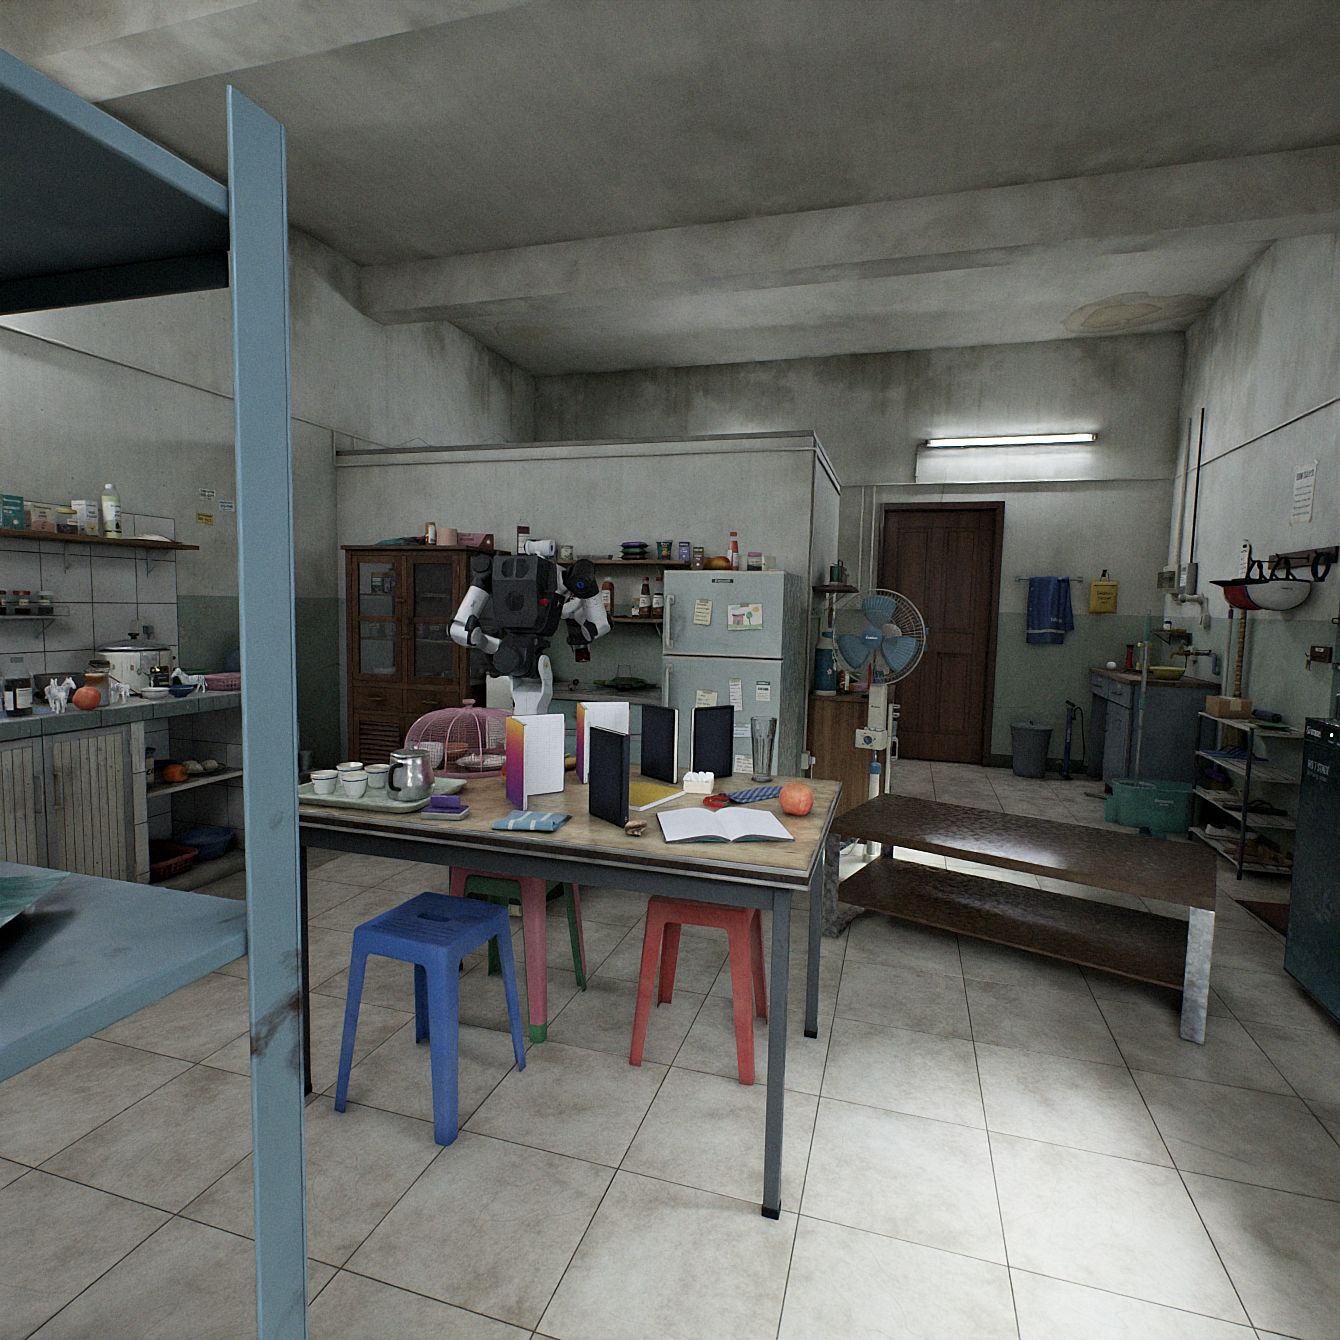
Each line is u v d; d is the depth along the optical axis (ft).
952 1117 6.199
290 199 13.026
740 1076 6.567
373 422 16.231
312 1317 4.359
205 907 1.209
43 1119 5.940
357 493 15.153
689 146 11.264
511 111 10.548
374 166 11.971
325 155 11.701
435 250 14.815
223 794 11.744
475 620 10.612
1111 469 18.797
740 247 13.410
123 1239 4.855
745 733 11.039
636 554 13.042
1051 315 17.378
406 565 13.105
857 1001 7.993
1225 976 8.728
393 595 13.270
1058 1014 7.822
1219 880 11.886
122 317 11.021
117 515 10.612
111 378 10.910
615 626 13.772
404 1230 4.972
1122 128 10.623
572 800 6.329
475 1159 5.617
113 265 1.212
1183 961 7.903
